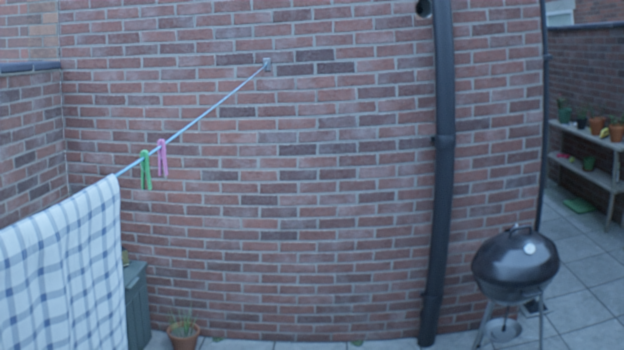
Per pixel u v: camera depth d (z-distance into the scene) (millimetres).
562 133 4031
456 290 2161
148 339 2466
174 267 2638
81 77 2881
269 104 2564
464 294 2144
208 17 2689
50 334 435
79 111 2874
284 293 2445
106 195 619
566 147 3957
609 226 2616
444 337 2107
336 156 2439
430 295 2101
